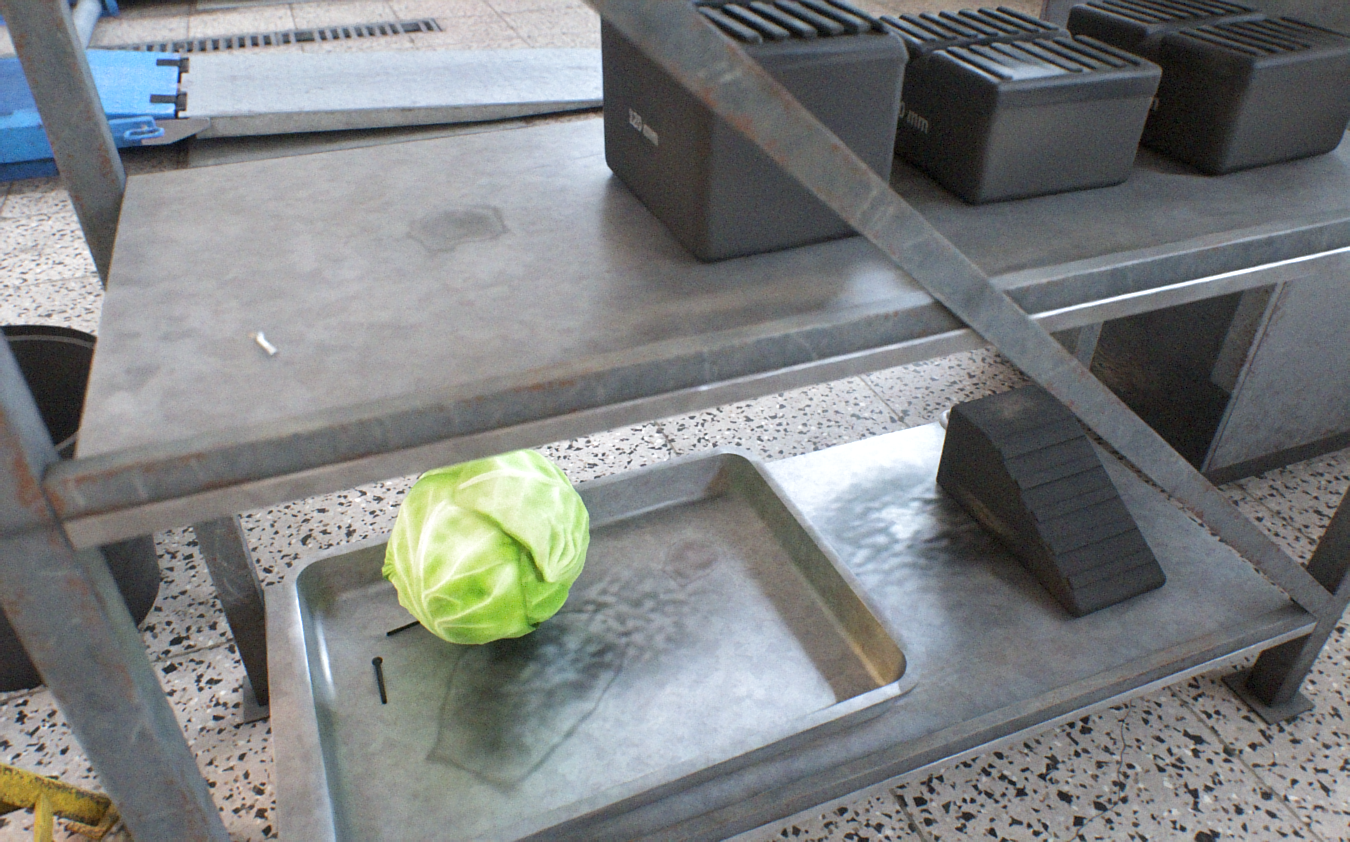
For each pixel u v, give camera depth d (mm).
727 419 1258
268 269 522
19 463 337
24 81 1998
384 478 396
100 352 452
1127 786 824
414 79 2248
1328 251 544
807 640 796
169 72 2138
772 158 375
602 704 743
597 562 869
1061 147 584
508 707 740
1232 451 1089
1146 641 800
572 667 772
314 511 1107
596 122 719
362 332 468
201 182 621
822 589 828
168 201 596
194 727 868
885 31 495
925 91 611
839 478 972
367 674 765
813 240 543
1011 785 824
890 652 747
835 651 786
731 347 425
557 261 531
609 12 321
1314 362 1052
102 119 593
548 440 416
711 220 509
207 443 363
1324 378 1076
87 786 819
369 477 393
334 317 480
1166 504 942
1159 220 579
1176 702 895
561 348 457
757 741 668
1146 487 963
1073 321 498
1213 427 1057
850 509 934
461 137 691
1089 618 821
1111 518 860
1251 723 877
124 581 921
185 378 435
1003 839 784
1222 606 833
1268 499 1132
